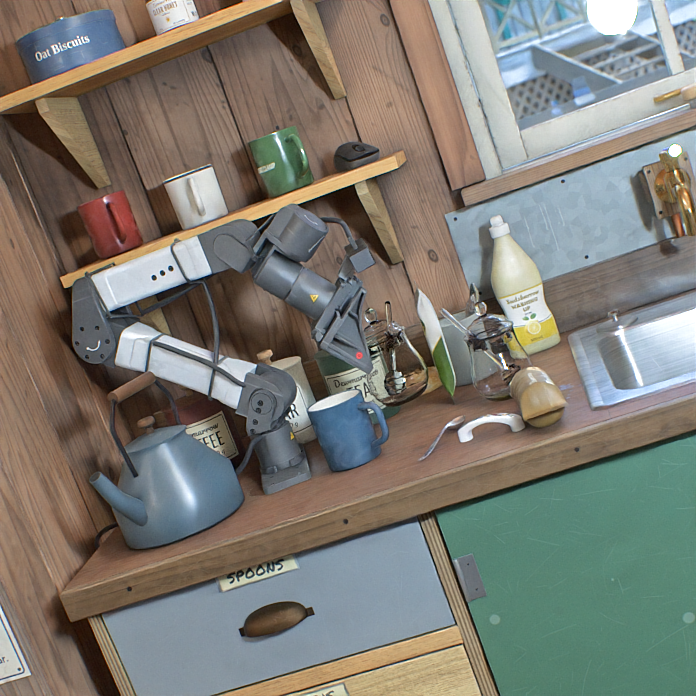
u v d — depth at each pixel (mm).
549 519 1551
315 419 1677
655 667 1591
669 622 1573
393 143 2011
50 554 1737
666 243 1997
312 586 1607
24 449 1760
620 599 1571
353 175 1843
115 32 1892
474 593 1585
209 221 1938
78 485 1900
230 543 1558
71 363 2020
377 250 2059
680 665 1587
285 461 1780
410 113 1996
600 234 2018
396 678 1631
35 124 2056
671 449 1513
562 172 1926
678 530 1540
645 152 1977
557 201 2010
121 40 1908
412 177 2023
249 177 2047
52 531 1765
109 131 2048
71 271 2117
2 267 1878
